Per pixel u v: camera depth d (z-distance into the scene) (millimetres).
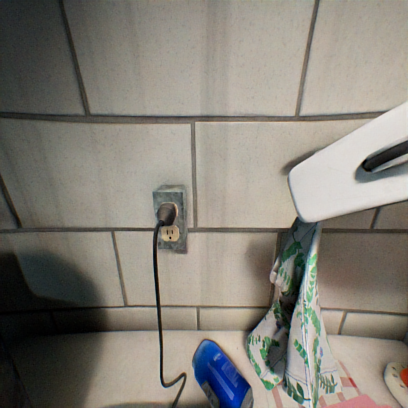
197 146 322
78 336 442
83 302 440
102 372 374
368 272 404
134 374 368
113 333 443
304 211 109
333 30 270
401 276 405
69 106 305
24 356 413
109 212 365
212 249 389
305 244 226
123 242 386
